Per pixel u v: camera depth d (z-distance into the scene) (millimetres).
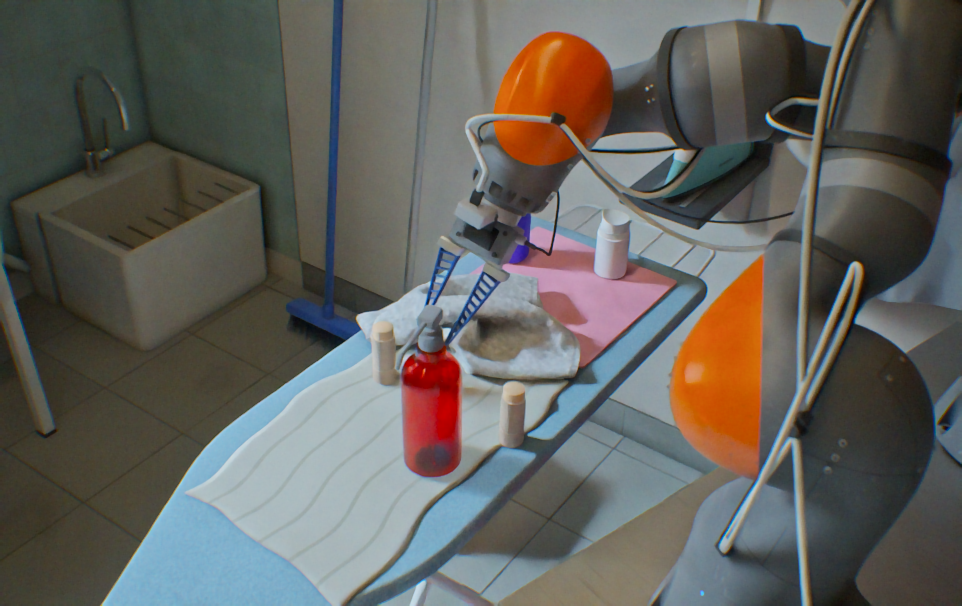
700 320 1043
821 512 999
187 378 2929
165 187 3329
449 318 1594
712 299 2433
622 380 1600
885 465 948
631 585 1297
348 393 1533
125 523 2489
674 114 1185
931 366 1671
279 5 2806
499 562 2427
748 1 2047
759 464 981
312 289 3271
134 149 3333
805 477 967
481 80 2531
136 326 2965
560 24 2333
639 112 1276
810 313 995
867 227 1025
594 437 2781
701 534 1119
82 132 3112
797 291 1006
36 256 3109
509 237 1262
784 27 1174
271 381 2928
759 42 1147
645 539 1358
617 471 2681
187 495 1360
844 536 1003
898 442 942
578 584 1295
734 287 1041
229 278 3178
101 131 3237
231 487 1373
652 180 2087
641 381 2673
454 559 2430
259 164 3145
